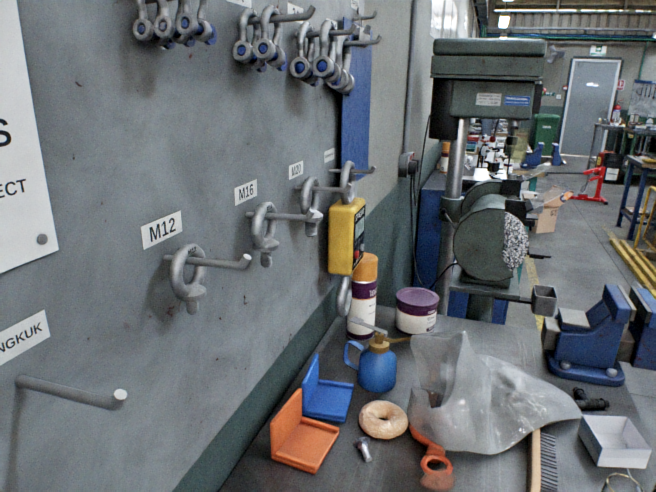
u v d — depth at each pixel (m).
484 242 1.327
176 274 0.425
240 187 0.579
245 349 0.651
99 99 0.350
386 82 1.444
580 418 0.841
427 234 2.645
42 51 0.298
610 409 0.864
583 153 10.165
